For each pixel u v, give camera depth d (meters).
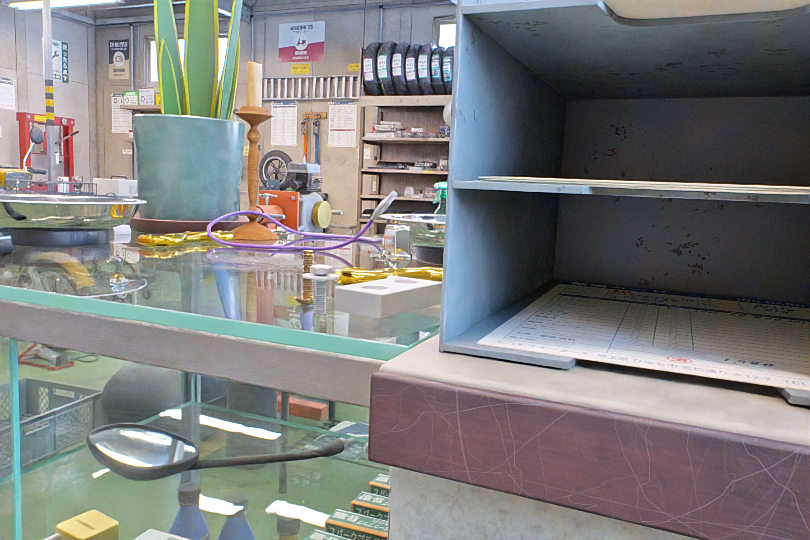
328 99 6.143
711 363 0.240
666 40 0.266
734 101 0.405
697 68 0.320
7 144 6.426
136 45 7.010
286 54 6.276
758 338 0.287
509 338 0.265
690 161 0.418
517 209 0.345
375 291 0.320
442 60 5.244
